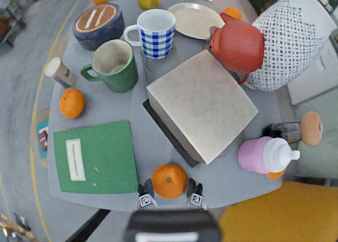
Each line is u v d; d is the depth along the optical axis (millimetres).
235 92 214
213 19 370
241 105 211
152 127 300
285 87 1193
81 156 268
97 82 314
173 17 250
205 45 322
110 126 284
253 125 311
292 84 1066
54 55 636
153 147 292
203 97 210
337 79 428
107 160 270
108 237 842
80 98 269
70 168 260
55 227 794
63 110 251
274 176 251
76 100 258
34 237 569
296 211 376
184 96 208
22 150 922
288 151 166
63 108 250
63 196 255
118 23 292
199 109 206
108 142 278
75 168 261
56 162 260
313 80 745
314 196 349
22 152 917
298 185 581
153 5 340
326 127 622
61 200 875
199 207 78
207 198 275
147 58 331
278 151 181
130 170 269
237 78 333
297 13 92
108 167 268
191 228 53
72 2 1361
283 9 113
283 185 696
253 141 255
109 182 262
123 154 275
